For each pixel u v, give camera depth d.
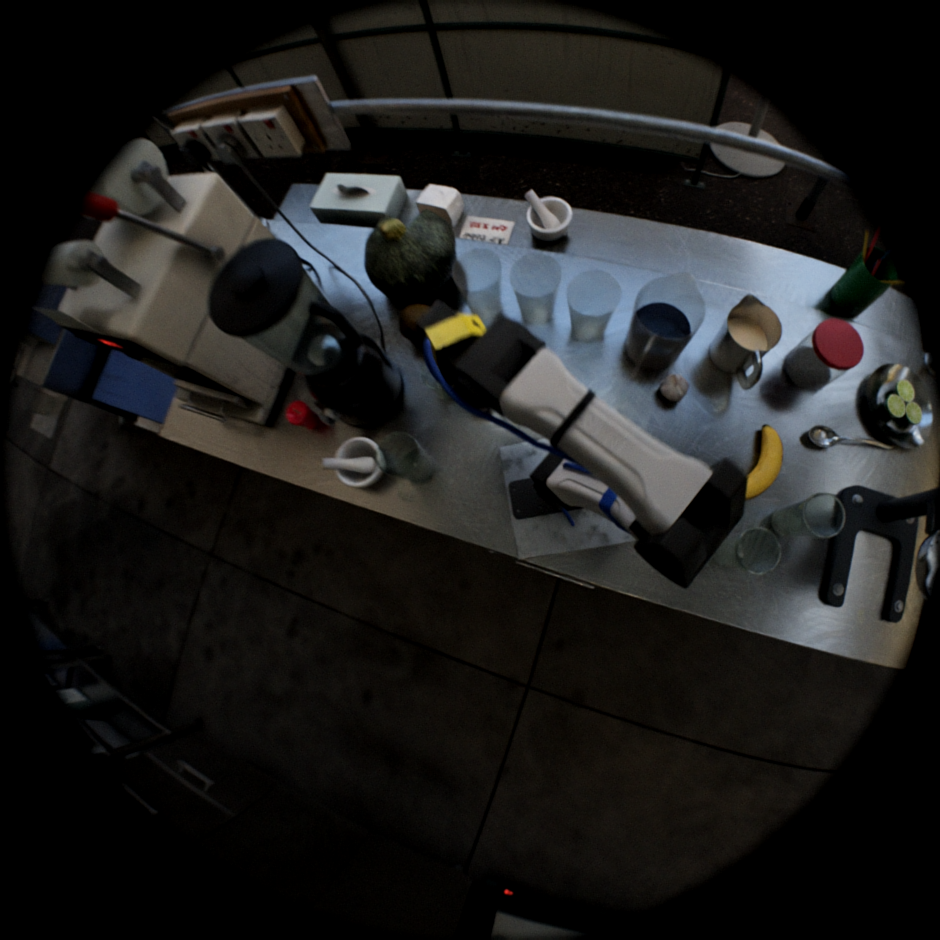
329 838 1.275
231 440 0.920
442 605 1.610
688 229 0.861
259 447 0.902
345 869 1.156
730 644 1.398
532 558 0.751
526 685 1.512
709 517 0.369
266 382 0.860
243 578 1.786
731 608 0.674
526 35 1.347
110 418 2.138
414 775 1.498
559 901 1.306
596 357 0.804
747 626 0.663
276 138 0.631
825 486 0.681
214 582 1.809
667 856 1.278
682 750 1.355
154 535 1.920
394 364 0.846
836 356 0.617
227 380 0.759
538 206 0.865
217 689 1.706
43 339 1.175
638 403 0.772
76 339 1.290
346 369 0.713
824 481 0.683
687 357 0.772
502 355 0.373
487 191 1.964
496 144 2.021
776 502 0.693
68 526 2.057
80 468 2.117
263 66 1.703
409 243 0.779
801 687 1.318
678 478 0.327
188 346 0.657
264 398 0.867
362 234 0.970
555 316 0.837
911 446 0.644
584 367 0.805
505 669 1.522
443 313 0.429
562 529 0.737
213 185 0.601
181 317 0.628
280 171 2.276
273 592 1.747
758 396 0.734
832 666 1.309
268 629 1.718
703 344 0.771
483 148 2.030
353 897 1.044
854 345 0.614
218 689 1.706
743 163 1.722
